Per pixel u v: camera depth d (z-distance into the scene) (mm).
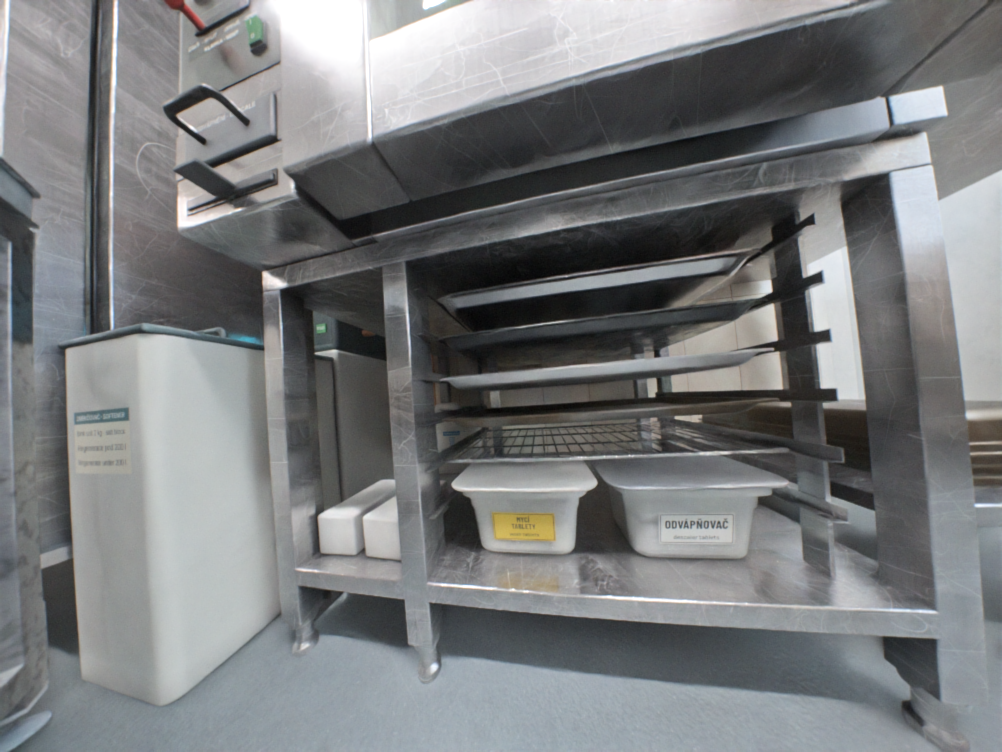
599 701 265
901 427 215
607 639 335
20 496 258
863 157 212
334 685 299
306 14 213
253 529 386
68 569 570
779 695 253
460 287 394
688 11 152
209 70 259
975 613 192
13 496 252
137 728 261
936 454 199
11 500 251
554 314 431
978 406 328
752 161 230
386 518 348
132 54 415
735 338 869
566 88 172
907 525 214
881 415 229
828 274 822
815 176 220
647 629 344
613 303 394
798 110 192
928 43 152
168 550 293
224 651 334
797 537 316
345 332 632
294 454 350
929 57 159
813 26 143
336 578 321
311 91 211
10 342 257
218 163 256
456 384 374
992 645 271
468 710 267
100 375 305
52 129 339
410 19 357
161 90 451
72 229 353
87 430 309
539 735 241
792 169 223
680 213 252
